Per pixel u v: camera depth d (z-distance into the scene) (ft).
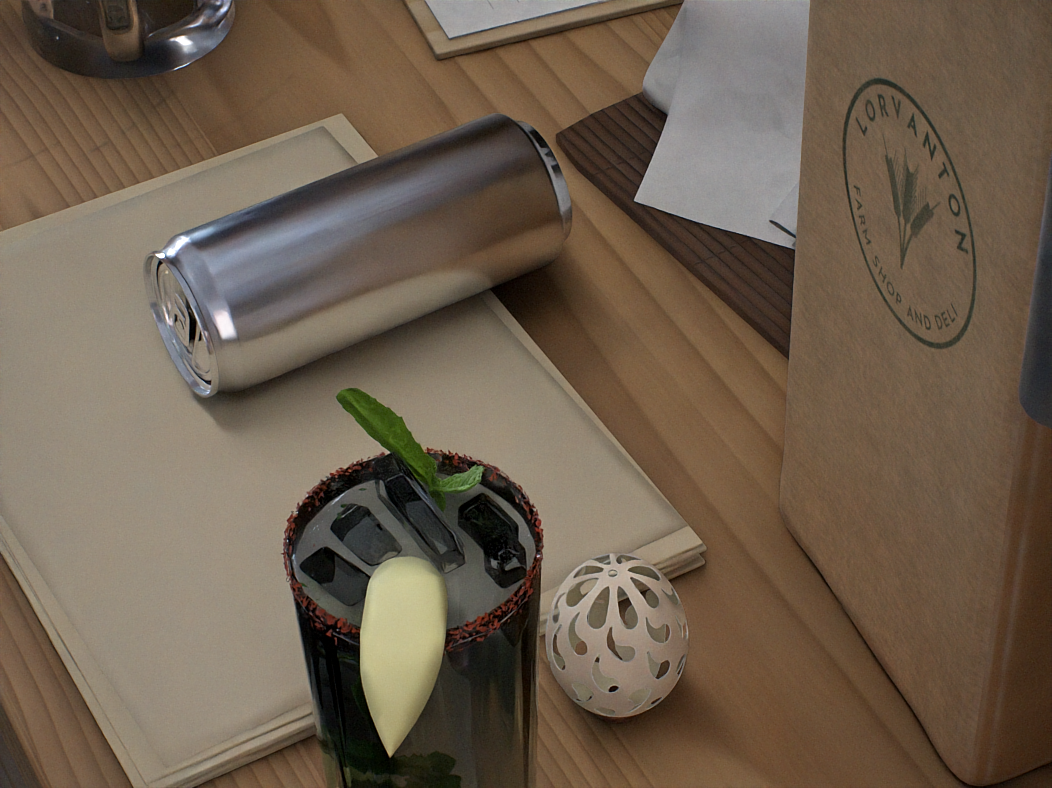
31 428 3.038
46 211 3.372
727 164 3.334
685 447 3.042
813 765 2.707
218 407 3.056
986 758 2.640
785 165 3.313
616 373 3.134
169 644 2.799
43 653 2.837
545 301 3.228
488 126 3.115
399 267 3.020
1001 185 2.224
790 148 3.319
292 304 2.969
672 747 2.727
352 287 2.999
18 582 2.887
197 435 3.024
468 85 3.544
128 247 3.267
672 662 2.651
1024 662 2.556
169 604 2.839
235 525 2.920
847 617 2.850
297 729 2.722
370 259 3.003
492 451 2.996
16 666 2.825
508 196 3.069
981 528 2.449
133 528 2.919
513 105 3.511
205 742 2.702
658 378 3.126
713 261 3.255
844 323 2.633
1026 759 2.663
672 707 2.765
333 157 3.385
